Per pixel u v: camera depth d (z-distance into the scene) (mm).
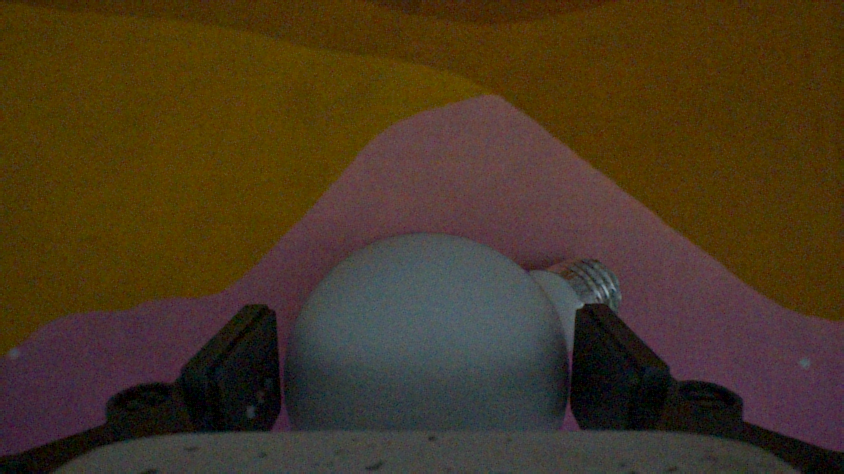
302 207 191
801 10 206
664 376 97
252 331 117
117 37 194
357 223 191
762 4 206
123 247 187
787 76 203
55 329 183
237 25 196
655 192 197
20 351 182
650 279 194
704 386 95
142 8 195
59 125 190
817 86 204
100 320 184
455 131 196
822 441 191
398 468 59
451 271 123
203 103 193
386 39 198
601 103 199
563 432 69
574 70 200
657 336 192
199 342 185
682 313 193
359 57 197
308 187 192
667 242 195
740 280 195
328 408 115
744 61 203
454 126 196
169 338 185
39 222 186
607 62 201
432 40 199
